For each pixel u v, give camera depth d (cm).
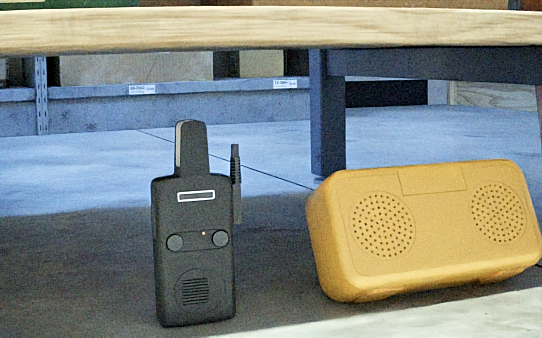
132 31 52.1
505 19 62.4
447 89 327.1
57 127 232.8
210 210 62.9
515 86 291.7
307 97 260.1
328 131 130.8
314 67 130.9
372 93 318.4
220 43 54.5
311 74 132.2
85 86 233.9
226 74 294.7
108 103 237.5
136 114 240.9
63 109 232.9
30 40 49.8
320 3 65.7
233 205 64.3
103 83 240.8
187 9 53.3
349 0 66.4
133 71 243.8
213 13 53.9
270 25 55.5
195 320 63.6
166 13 52.8
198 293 63.8
